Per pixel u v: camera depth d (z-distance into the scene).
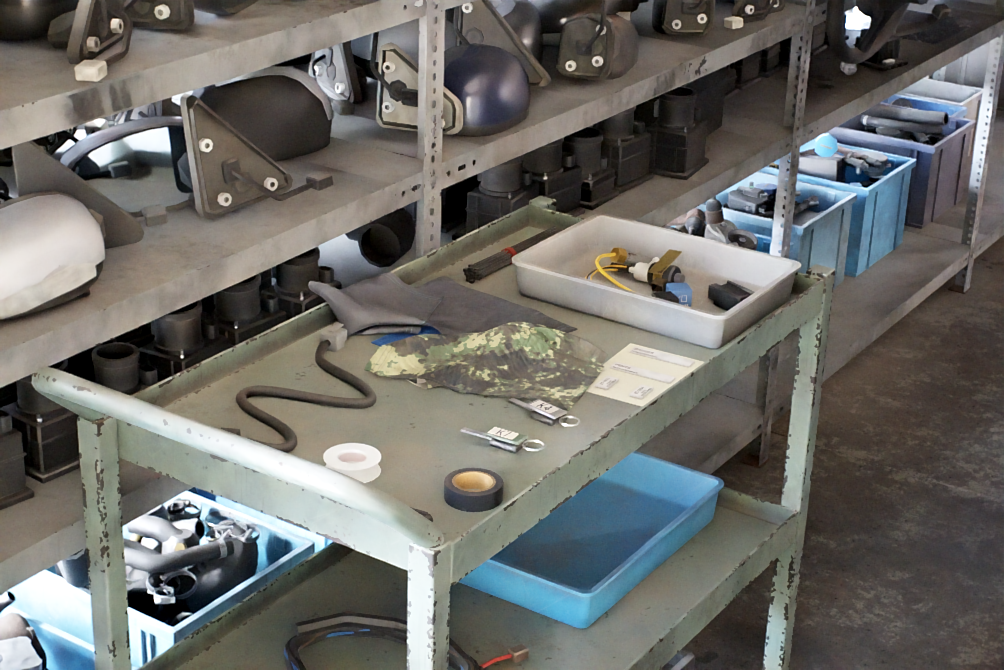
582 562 2.322
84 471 1.859
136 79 1.878
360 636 2.140
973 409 3.992
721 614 3.177
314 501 1.721
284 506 1.747
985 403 4.023
